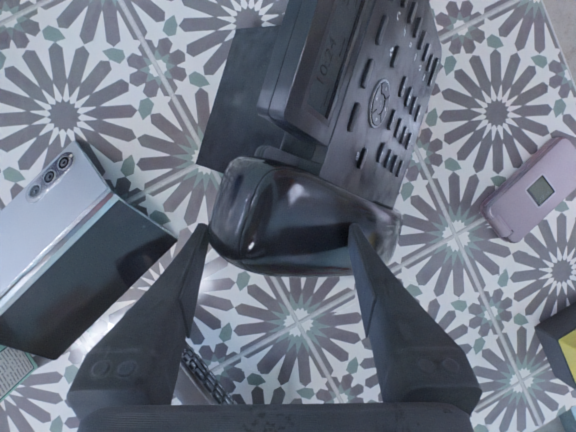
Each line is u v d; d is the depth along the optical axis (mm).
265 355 355
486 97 356
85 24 308
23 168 313
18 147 311
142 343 108
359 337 365
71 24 307
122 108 318
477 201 365
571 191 359
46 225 292
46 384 334
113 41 312
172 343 119
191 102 324
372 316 134
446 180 359
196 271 150
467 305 376
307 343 359
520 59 356
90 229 288
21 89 307
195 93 324
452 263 369
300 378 362
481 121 358
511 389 392
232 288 345
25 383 331
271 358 356
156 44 316
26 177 314
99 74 313
